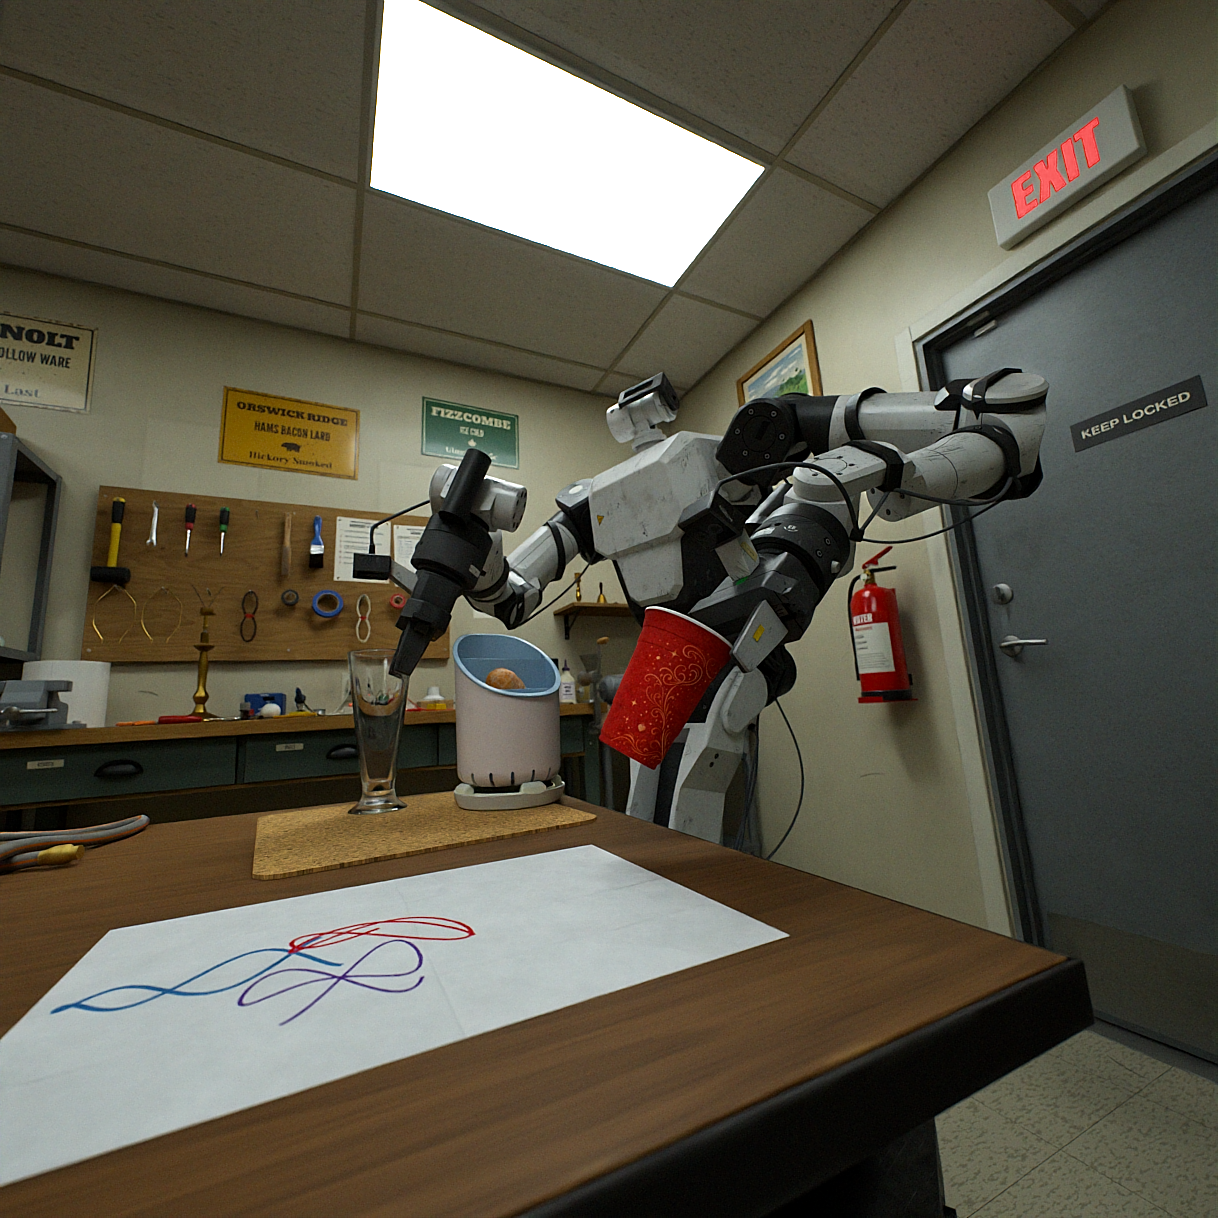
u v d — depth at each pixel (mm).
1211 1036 1263
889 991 202
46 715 1407
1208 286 1301
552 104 1577
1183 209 1344
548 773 638
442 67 1472
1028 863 1594
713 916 279
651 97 1580
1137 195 1356
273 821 597
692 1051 173
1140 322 1410
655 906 297
